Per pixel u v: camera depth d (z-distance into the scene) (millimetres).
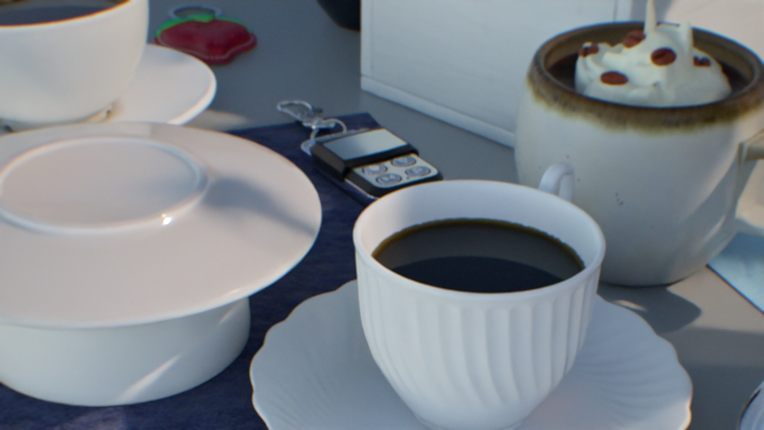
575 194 575
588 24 659
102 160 543
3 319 472
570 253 502
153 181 530
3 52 649
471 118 730
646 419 505
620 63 583
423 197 511
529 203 512
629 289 611
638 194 565
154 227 503
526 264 496
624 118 554
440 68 729
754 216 583
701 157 559
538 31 679
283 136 713
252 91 768
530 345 464
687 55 579
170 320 479
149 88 734
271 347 521
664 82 571
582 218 496
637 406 515
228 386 535
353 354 542
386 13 738
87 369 513
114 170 536
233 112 745
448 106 736
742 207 583
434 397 481
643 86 574
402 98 755
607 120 556
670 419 494
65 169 536
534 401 489
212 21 821
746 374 560
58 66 657
